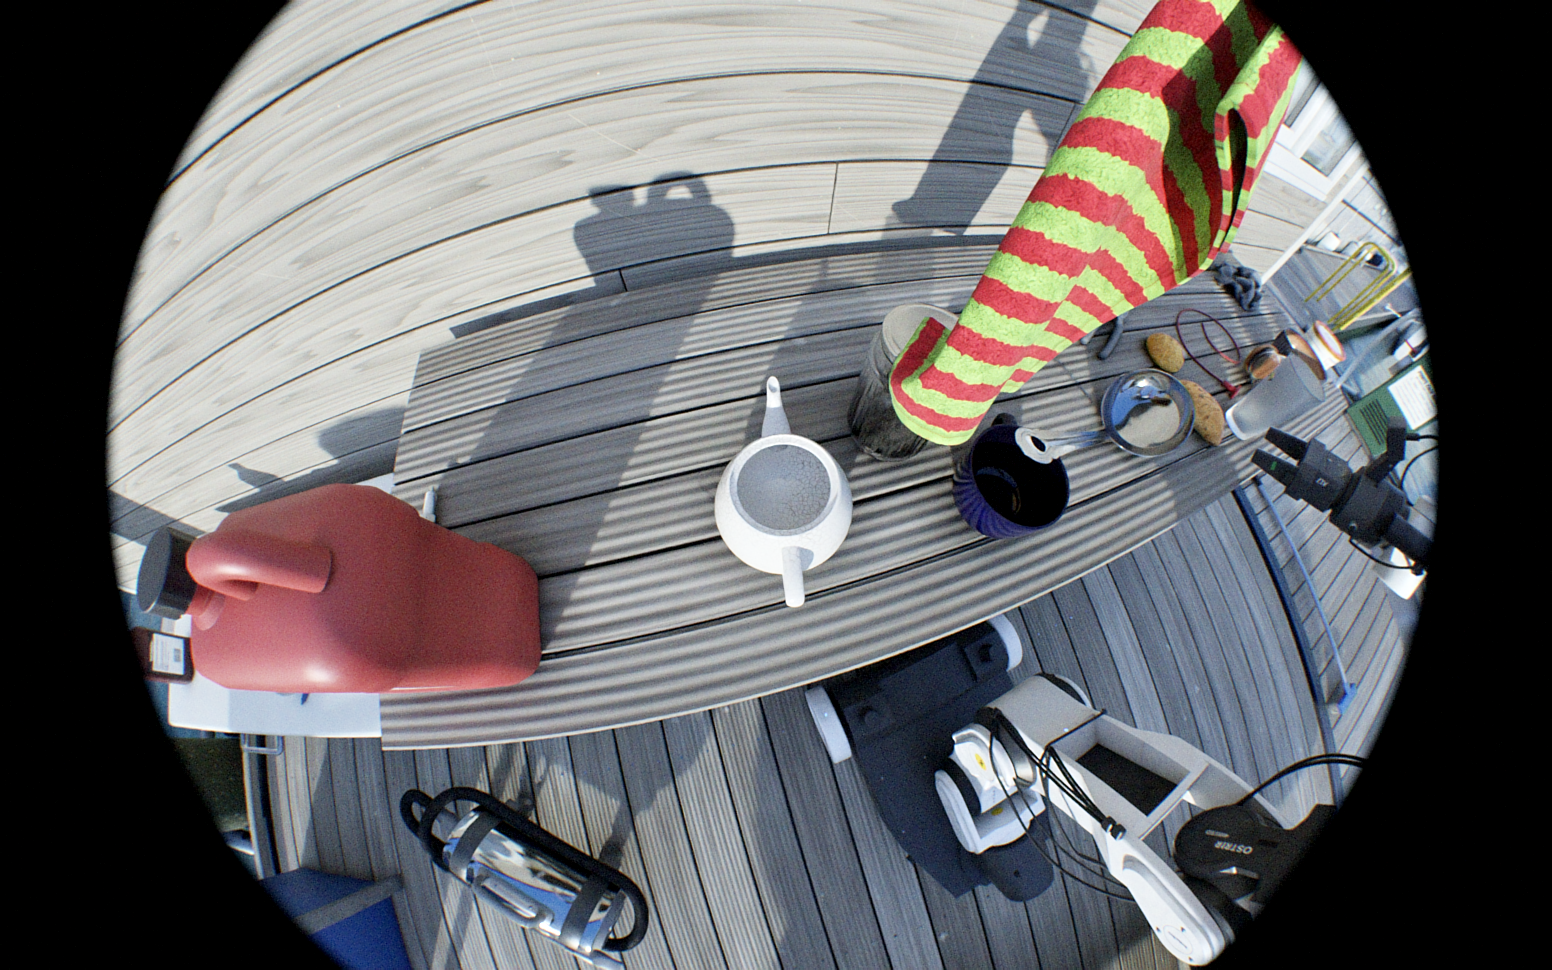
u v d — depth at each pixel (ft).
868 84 1.320
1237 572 3.854
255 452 1.843
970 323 0.708
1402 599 3.254
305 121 0.741
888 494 1.403
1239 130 0.271
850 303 1.773
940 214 2.010
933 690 2.920
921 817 2.525
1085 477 1.402
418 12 0.668
